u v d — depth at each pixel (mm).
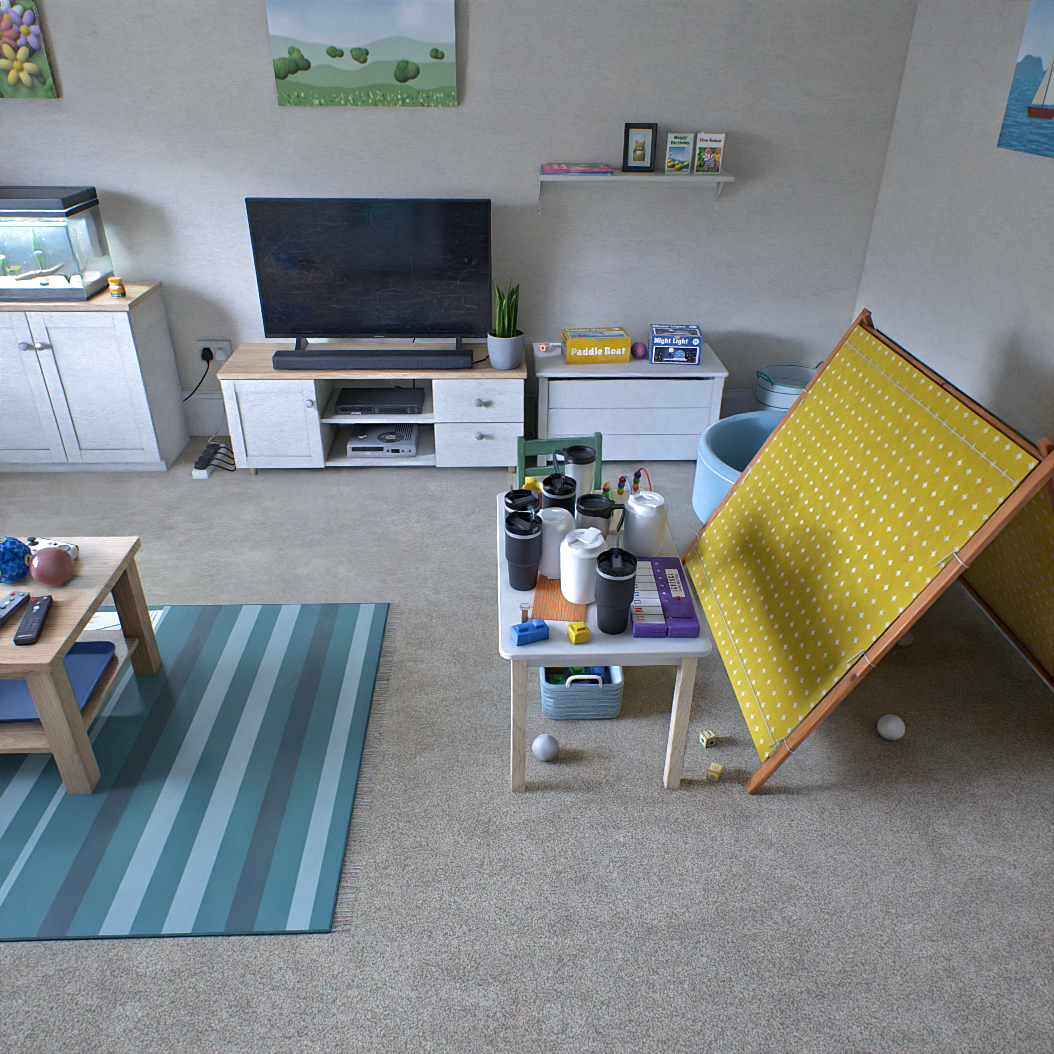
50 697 1916
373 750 2215
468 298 3482
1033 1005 1644
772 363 3922
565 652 1854
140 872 1879
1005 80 2678
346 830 1985
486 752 2217
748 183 3522
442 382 3386
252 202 3266
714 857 1937
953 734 2293
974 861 1935
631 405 3548
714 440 3434
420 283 3444
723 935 1767
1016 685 2474
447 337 3562
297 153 3401
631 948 1739
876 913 1816
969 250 2888
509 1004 1635
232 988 1657
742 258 3676
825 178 3523
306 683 2439
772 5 3205
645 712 2357
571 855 1937
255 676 2464
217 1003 1630
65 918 1778
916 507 1976
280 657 2541
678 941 1754
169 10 3142
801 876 1895
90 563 2194
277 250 3359
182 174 3425
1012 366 2655
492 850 1947
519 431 3505
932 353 3137
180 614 2726
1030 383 2567
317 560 3031
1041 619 2215
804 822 2027
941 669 2534
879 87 3359
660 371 3469
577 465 2351
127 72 3237
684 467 3735
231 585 2886
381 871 1895
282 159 3411
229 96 3291
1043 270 2502
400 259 3394
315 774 2136
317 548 3103
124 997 1639
